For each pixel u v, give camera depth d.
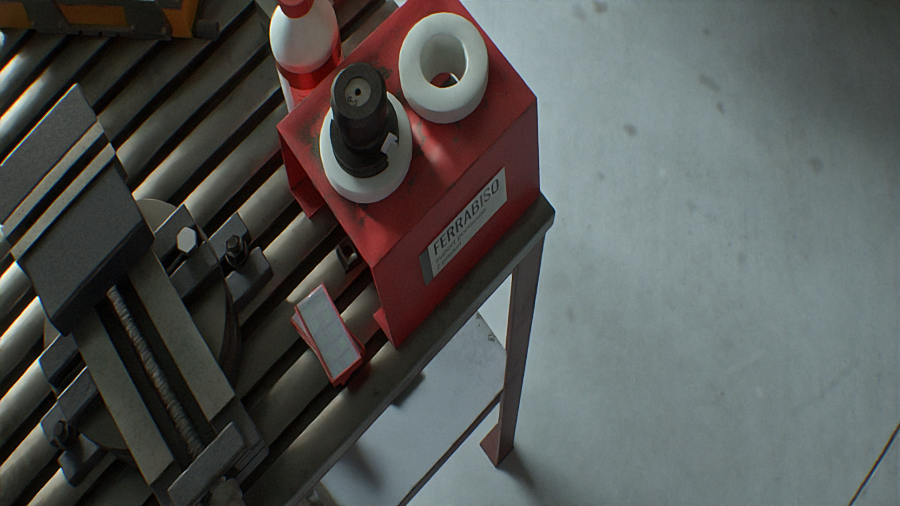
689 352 1.850
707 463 1.782
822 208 1.935
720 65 2.042
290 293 1.007
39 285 0.809
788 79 2.031
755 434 1.796
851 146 1.979
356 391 0.953
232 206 1.039
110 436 0.855
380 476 1.390
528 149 0.934
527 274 1.099
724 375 1.833
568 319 1.876
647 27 2.073
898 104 2.010
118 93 1.087
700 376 1.834
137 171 1.034
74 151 0.847
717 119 2.002
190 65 1.080
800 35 2.065
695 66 2.042
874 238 1.912
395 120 0.846
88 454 0.916
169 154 1.060
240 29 1.084
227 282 0.969
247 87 1.060
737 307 1.875
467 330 1.454
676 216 1.937
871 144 1.980
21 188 0.839
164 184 1.027
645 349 1.854
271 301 1.005
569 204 1.949
